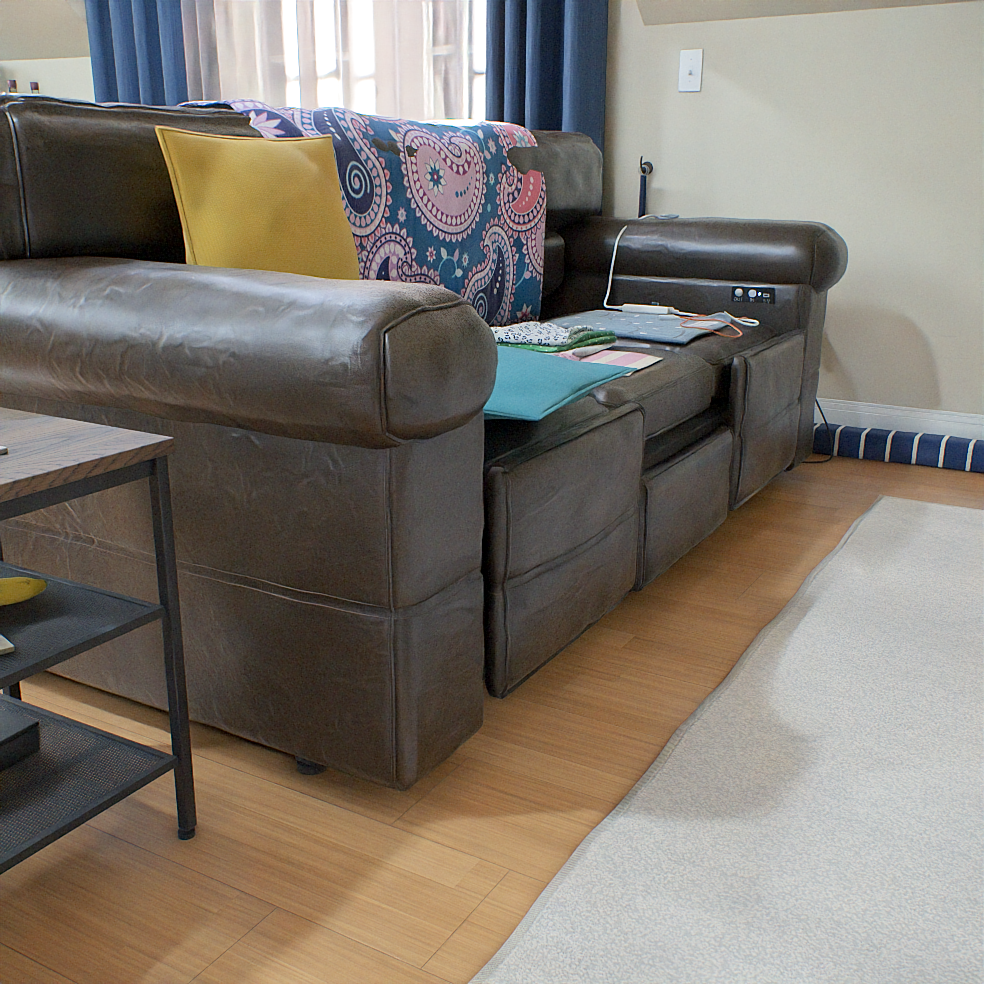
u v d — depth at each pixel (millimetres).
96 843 1347
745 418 2342
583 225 2979
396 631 1315
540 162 2675
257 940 1181
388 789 1462
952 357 3058
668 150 3319
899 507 2653
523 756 1545
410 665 1329
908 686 1750
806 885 1266
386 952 1163
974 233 2954
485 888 1265
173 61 4002
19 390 1530
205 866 1303
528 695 1722
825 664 1823
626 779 1489
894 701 1701
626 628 1973
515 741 1584
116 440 1205
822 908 1228
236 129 1832
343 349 1183
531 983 1106
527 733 1607
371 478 1264
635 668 1817
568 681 1769
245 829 1374
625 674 1795
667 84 3272
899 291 3085
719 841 1345
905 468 3034
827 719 1643
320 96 3775
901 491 2819
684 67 3229
